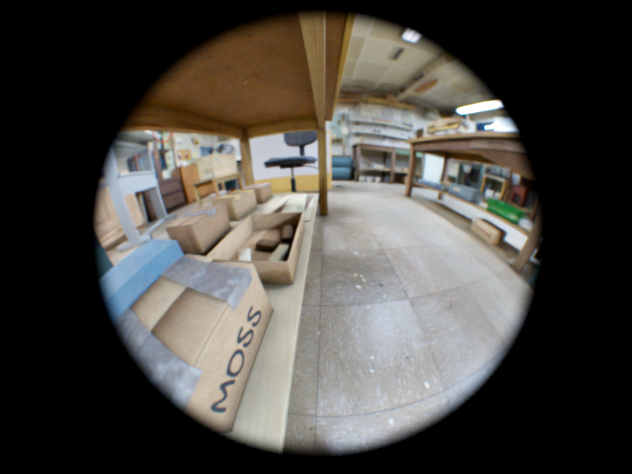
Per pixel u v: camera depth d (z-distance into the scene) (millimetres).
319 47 120
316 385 199
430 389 136
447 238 701
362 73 1575
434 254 577
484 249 542
